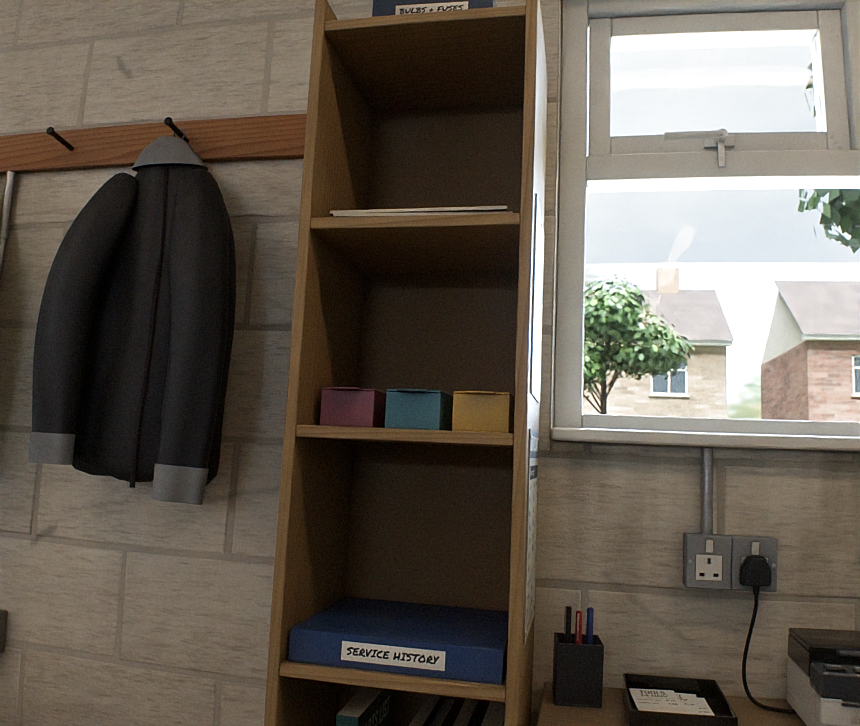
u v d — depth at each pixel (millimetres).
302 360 1110
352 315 1345
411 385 1364
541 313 1261
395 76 1315
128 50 1638
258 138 1510
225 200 1526
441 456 1332
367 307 1405
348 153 1311
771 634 1191
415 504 1329
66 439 1364
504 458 1308
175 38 1615
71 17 1690
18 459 1542
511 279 1353
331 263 1230
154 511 1458
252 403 1448
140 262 1416
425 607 1248
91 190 1602
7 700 1469
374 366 1384
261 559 1399
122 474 1375
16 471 1539
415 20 1147
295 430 1088
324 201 1194
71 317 1381
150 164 1465
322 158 1182
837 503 1200
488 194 1387
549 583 1282
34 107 1673
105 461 1387
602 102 1510
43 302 1407
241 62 1570
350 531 1347
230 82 1568
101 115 1626
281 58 1550
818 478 1213
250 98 1552
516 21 1128
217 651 1388
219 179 1536
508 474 1302
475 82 1323
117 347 1417
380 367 1381
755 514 1226
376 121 1458
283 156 1494
